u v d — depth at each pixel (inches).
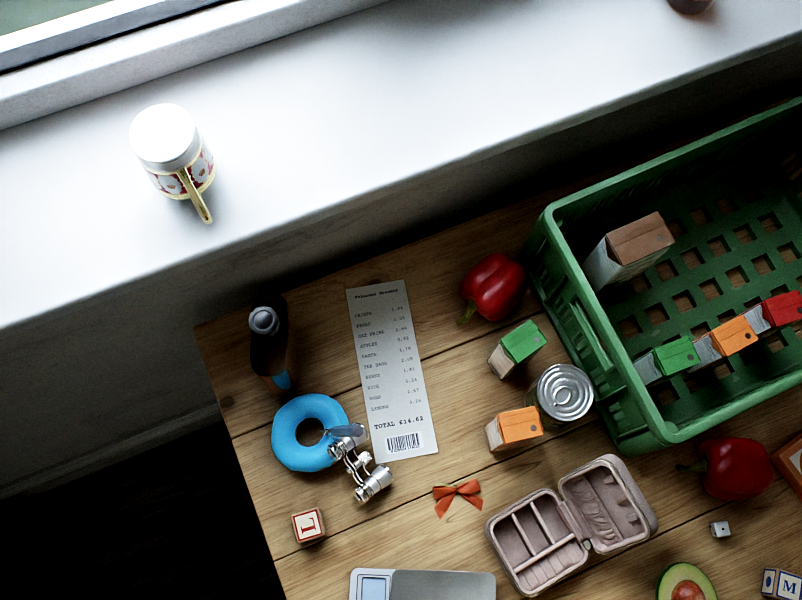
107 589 63.61
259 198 32.76
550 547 37.12
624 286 41.80
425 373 40.44
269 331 32.20
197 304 41.58
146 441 63.33
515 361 36.20
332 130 33.83
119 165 32.93
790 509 39.17
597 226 42.72
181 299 39.99
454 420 39.78
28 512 65.10
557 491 38.96
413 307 41.46
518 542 37.96
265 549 65.02
